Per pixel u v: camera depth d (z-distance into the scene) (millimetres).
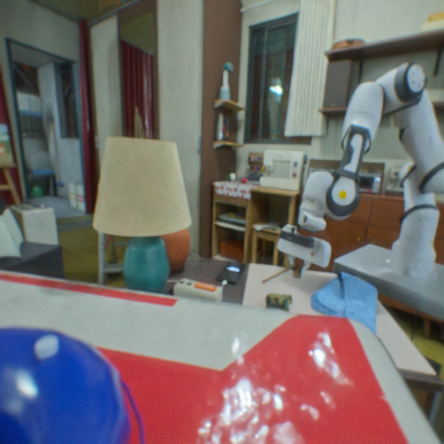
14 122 3302
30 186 5477
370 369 334
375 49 1770
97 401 183
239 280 842
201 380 310
